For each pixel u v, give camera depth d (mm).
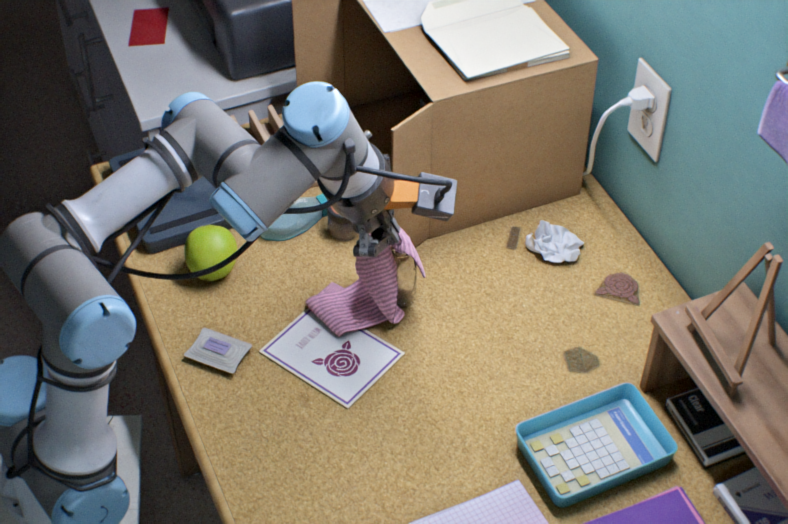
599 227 1638
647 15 1450
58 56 3214
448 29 1547
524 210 1660
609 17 1539
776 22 1210
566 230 1621
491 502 1329
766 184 1316
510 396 1438
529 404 1430
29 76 3154
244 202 1173
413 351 1488
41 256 1158
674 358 1414
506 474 1361
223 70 1888
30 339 2508
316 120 1164
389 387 1449
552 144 1593
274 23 1811
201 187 1663
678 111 1450
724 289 1282
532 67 1506
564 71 1511
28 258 1161
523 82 1496
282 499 1338
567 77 1521
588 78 1536
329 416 1419
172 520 2201
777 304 1361
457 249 1610
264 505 1333
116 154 2424
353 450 1385
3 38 3284
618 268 1584
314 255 1603
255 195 1173
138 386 2422
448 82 1484
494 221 1647
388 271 1468
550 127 1570
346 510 1328
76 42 2640
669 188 1525
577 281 1568
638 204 1615
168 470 2280
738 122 1334
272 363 1475
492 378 1458
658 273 1578
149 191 1223
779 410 1261
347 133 1189
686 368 1314
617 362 1473
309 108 1171
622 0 1495
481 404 1430
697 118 1414
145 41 1946
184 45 1937
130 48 1934
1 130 2996
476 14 1568
